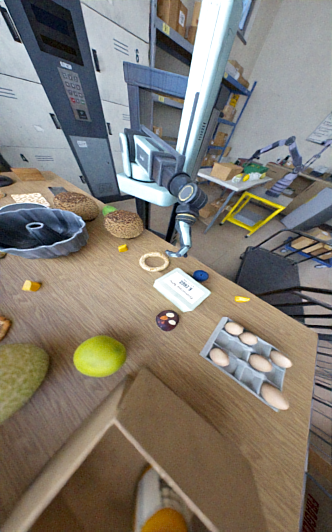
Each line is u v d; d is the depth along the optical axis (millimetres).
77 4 764
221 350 281
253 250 1430
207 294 341
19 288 323
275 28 1833
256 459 219
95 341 231
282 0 1683
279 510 193
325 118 2082
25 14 701
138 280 399
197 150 532
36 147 1095
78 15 789
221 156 2880
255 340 294
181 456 146
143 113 554
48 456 186
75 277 368
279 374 293
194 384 267
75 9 771
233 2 266
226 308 393
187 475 135
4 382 160
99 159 1440
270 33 1876
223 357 262
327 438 768
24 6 686
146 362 275
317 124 2166
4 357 179
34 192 595
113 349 221
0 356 178
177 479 129
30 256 341
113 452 196
